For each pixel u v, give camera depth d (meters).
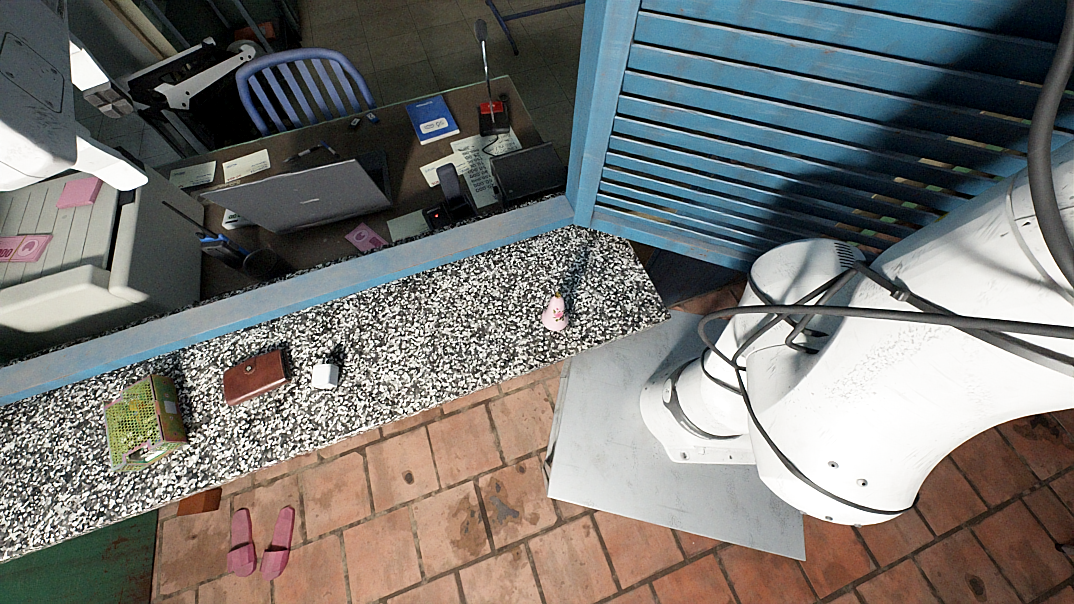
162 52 1.758
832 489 0.238
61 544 1.049
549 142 0.938
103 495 0.534
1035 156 0.114
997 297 0.147
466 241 0.681
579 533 1.301
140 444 0.547
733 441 0.510
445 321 0.644
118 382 0.608
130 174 0.207
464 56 2.510
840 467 0.235
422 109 1.145
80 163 0.186
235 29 2.350
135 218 0.769
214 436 0.568
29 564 0.971
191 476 0.544
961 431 0.197
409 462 1.413
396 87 2.383
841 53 0.318
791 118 0.389
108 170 0.200
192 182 1.050
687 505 0.556
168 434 0.541
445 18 2.717
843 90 0.343
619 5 0.344
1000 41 0.275
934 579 1.218
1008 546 1.252
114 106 0.236
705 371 0.413
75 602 1.039
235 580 1.259
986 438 1.403
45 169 0.149
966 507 1.306
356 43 2.605
